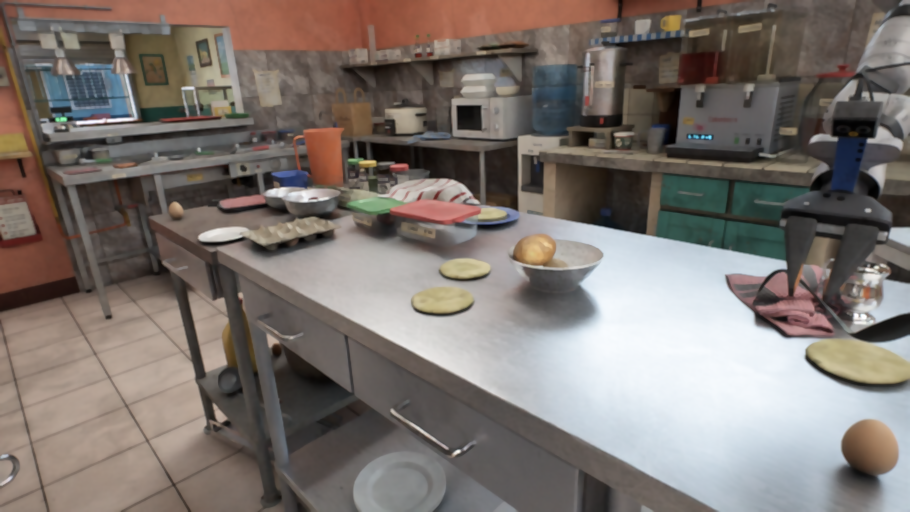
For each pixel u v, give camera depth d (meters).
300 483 1.417
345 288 0.983
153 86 7.950
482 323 0.816
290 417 1.622
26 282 3.282
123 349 2.677
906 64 0.706
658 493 0.487
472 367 0.692
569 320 0.813
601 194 3.157
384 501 1.327
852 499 0.455
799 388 0.615
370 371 0.857
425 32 4.003
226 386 1.837
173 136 3.702
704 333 0.754
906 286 0.882
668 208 2.355
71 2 3.150
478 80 3.281
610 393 0.622
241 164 3.401
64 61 3.192
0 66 2.987
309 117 4.413
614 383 0.642
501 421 0.632
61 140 3.123
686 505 0.468
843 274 0.559
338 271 1.076
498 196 3.534
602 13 2.936
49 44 3.109
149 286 3.546
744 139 2.214
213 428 1.960
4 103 3.032
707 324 0.781
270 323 1.145
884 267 0.754
